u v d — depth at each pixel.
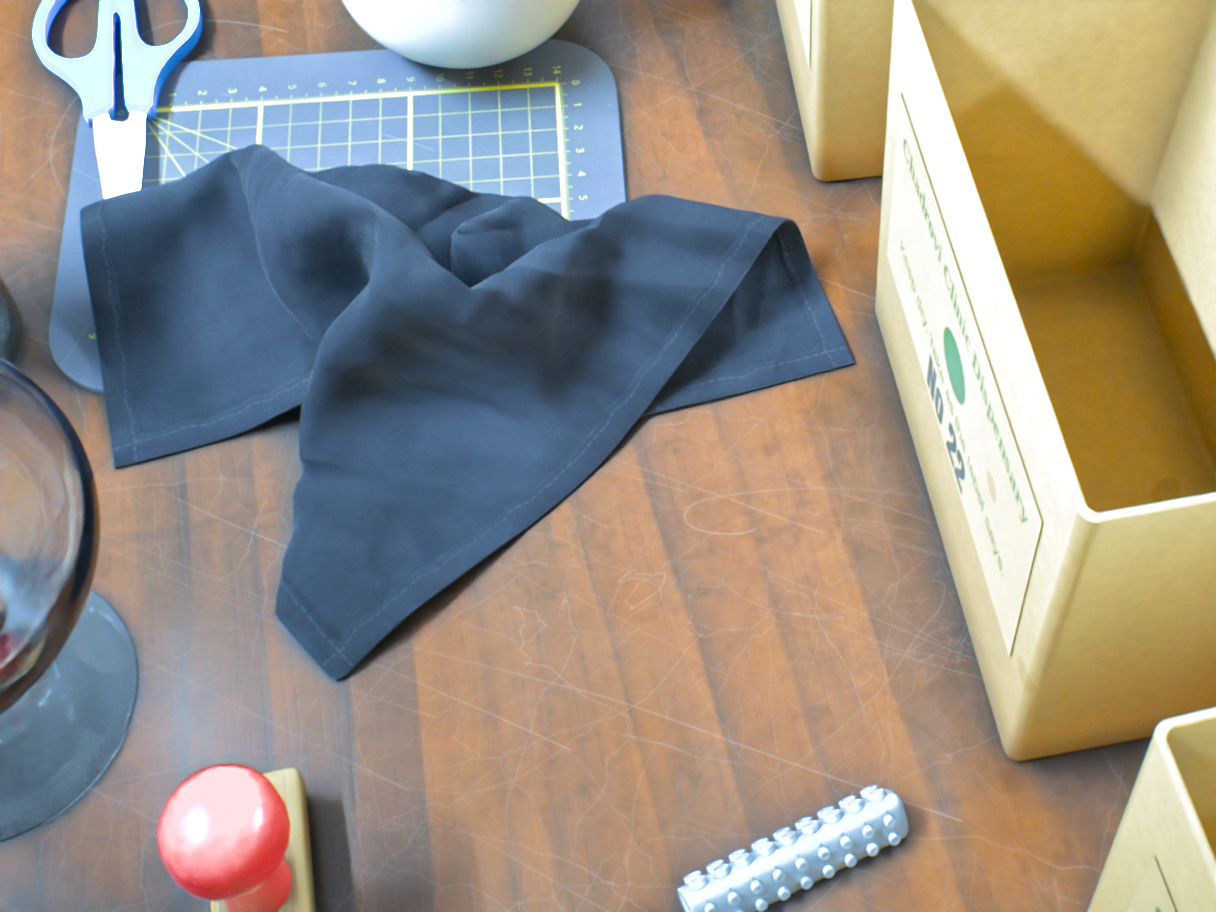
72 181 0.622
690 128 0.642
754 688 0.524
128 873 0.493
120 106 0.642
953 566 0.539
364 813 0.502
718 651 0.530
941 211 0.472
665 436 0.571
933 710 0.521
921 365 0.532
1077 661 0.455
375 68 0.653
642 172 0.631
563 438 0.567
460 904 0.489
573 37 0.666
